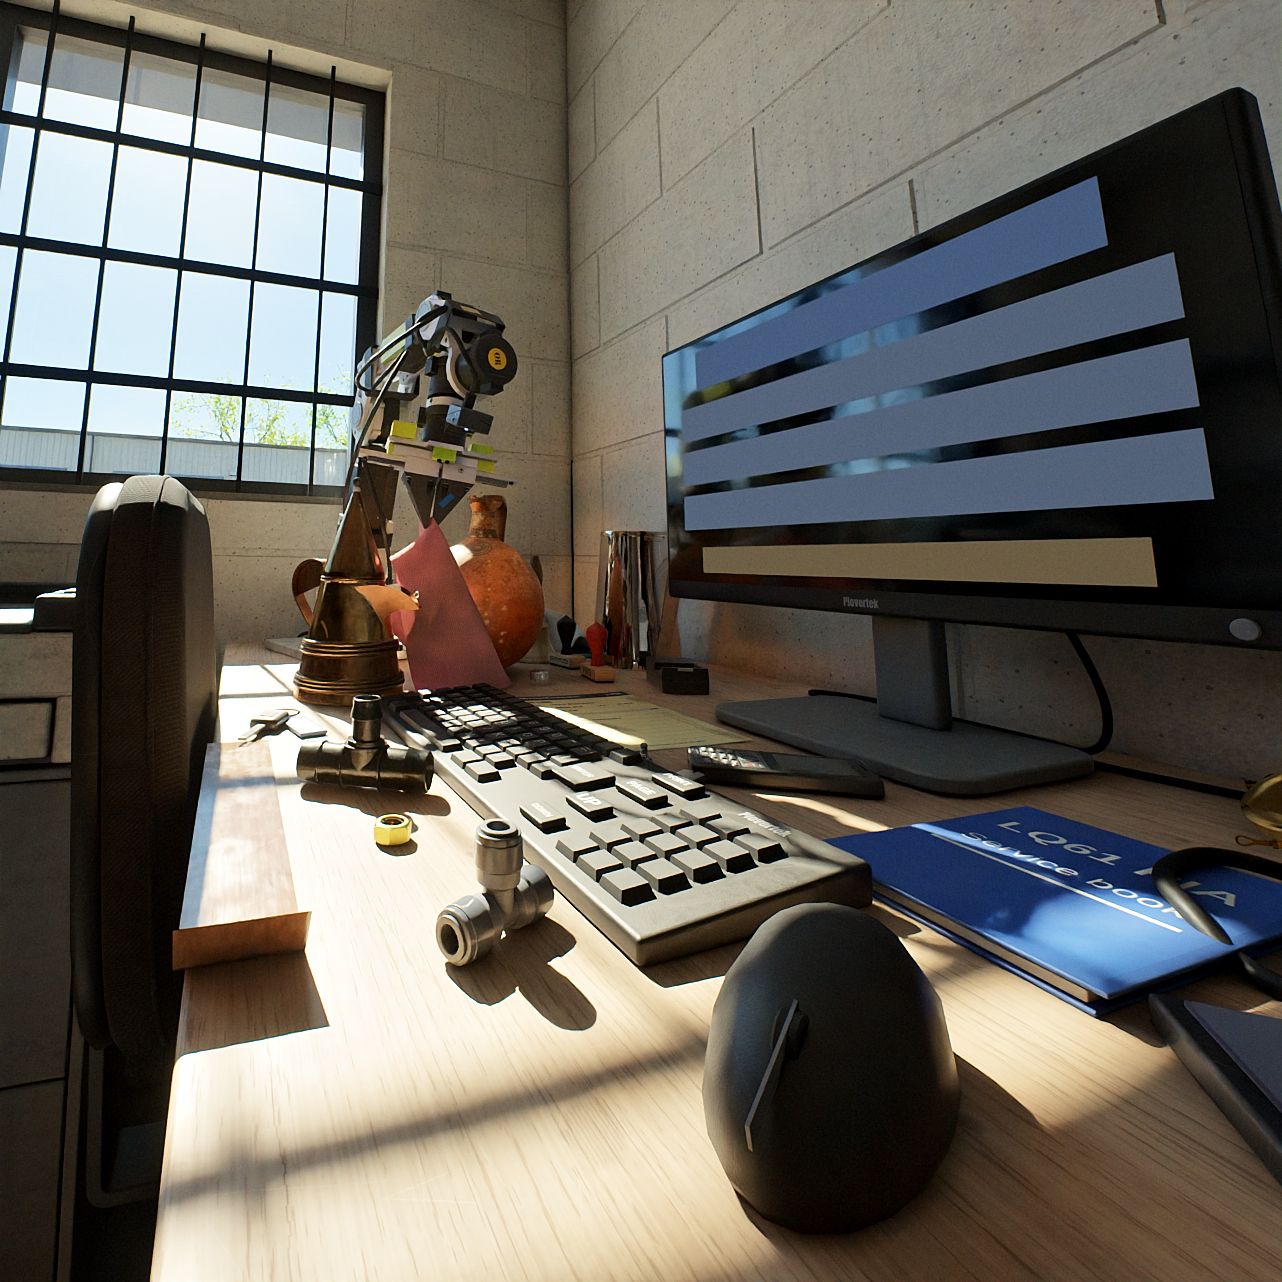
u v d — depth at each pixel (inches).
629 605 35.99
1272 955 9.28
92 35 50.68
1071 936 9.28
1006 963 9.15
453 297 54.94
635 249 49.06
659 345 45.43
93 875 13.70
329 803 15.35
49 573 42.33
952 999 8.50
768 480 25.97
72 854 13.71
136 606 14.94
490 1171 6.01
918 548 19.95
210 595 27.57
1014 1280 4.97
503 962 9.32
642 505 46.19
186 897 10.82
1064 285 16.61
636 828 12.43
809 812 15.19
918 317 20.40
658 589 36.06
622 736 21.68
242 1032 7.78
